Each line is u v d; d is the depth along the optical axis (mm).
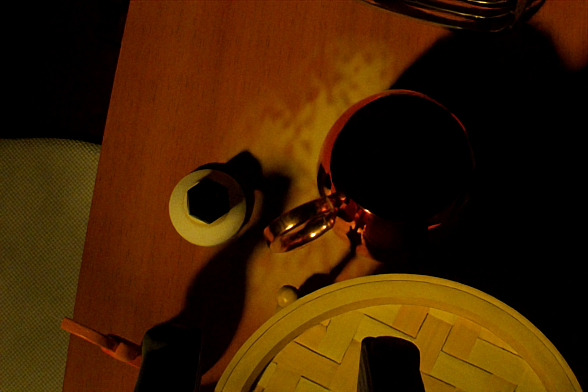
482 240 676
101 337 493
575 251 679
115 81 693
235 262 657
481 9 734
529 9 737
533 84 718
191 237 650
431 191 583
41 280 837
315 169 683
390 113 597
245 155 683
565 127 709
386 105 598
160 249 656
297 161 685
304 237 643
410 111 598
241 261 658
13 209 851
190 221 646
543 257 675
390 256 607
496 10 735
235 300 649
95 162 871
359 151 587
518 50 726
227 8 719
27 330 819
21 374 805
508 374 450
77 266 844
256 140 687
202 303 646
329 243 667
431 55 719
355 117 594
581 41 732
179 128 686
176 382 221
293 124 693
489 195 687
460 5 734
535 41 729
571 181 695
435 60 718
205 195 655
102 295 641
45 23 1811
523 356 450
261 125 691
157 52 703
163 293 646
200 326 641
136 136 681
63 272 841
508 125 706
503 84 716
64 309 830
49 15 1820
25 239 846
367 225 581
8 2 1826
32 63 1789
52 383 806
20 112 1756
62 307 830
